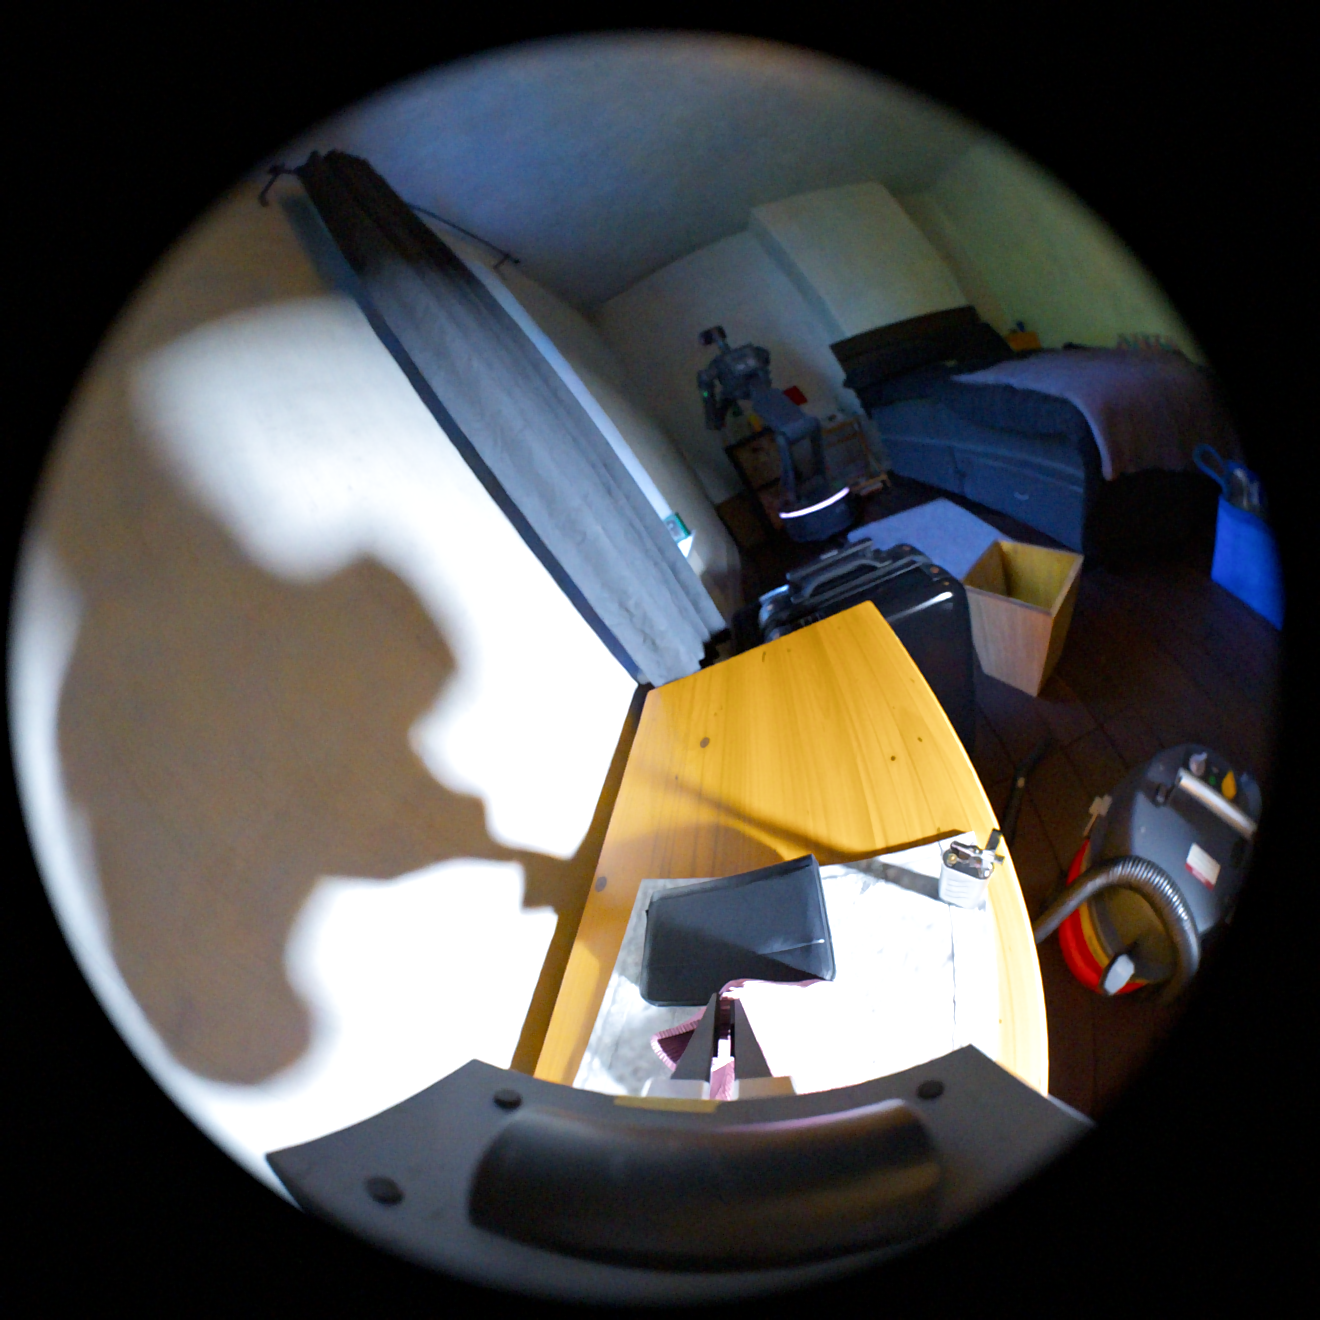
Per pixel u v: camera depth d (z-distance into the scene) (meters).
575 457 0.510
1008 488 0.923
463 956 0.234
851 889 0.202
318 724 0.216
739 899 0.220
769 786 0.325
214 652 0.145
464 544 0.429
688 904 0.238
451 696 0.346
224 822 0.120
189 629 0.125
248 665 0.171
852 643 0.406
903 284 1.238
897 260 1.108
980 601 0.628
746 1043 0.078
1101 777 0.347
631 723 0.620
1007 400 0.610
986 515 1.228
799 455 2.611
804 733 0.350
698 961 0.194
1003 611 0.572
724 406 1.940
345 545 0.277
